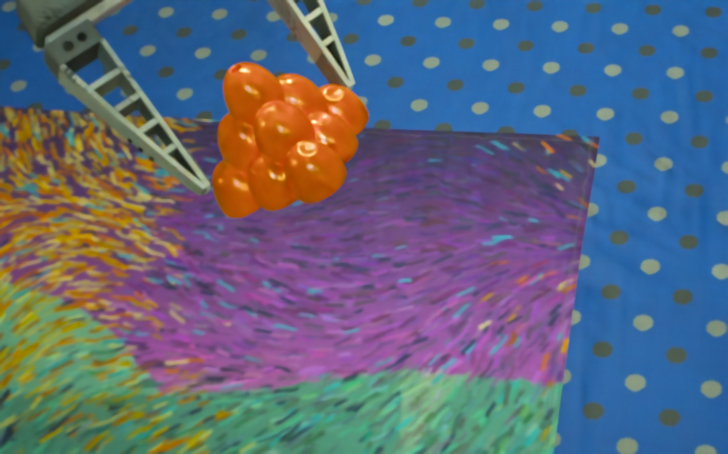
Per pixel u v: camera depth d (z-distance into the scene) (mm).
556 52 1177
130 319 1037
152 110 689
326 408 968
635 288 1008
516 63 1174
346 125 701
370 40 1211
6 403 998
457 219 1067
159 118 689
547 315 1000
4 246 1097
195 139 1153
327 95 706
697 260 1019
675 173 1076
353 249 1058
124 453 961
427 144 1122
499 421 946
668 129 1107
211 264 1063
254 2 1261
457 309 1011
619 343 979
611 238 1041
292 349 1003
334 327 1012
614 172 1083
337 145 692
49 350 1025
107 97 1198
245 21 1245
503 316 1003
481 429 944
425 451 937
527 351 981
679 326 983
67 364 1015
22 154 1162
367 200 1089
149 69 1216
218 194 697
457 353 986
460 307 1012
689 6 1198
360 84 1177
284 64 1203
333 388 978
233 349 1009
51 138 1171
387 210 1080
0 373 1016
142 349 1017
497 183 1087
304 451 947
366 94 1168
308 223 1080
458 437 941
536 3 1220
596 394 953
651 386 953
